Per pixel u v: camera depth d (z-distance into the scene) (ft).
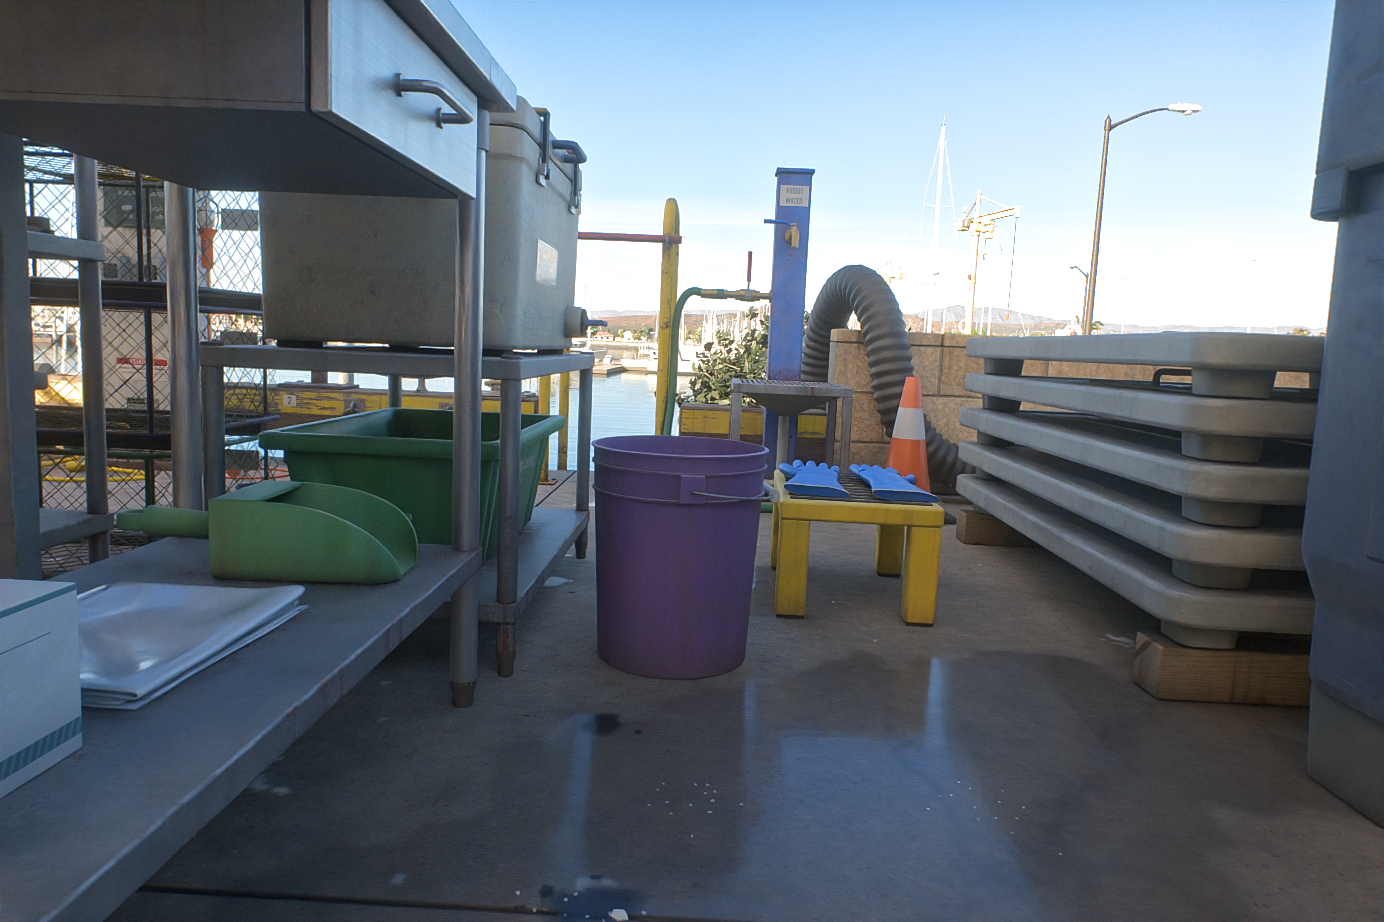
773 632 5.673
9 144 3.540
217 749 2.140
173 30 2.422
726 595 4.820
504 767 3.739
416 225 4.756
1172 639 4.879
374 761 3.740
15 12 2.428
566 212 6.173
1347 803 3.753
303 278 4.813
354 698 4.370
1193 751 4.193
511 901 2.854
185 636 2.728
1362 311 3.599
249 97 2.437
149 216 7.013
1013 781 3.816
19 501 3.678
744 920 2.813
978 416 8.125
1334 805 3.730
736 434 9.526
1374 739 3.577
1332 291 3.784
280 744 2.329
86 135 2.887
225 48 2.424
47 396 11.716
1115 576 5.250
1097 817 3.545
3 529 3.662
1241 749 4.239
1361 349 3.597
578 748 3.943
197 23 2.418
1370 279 3.563
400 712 4.233
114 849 1.718
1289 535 4.535
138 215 5.494
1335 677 3.752
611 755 3.890
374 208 4.750
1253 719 4.609
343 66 2.499
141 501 8.889
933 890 3.013
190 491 4.222
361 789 3.508
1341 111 3.657
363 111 2.650
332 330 4.847
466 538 4.197
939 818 3.483
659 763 3.836
